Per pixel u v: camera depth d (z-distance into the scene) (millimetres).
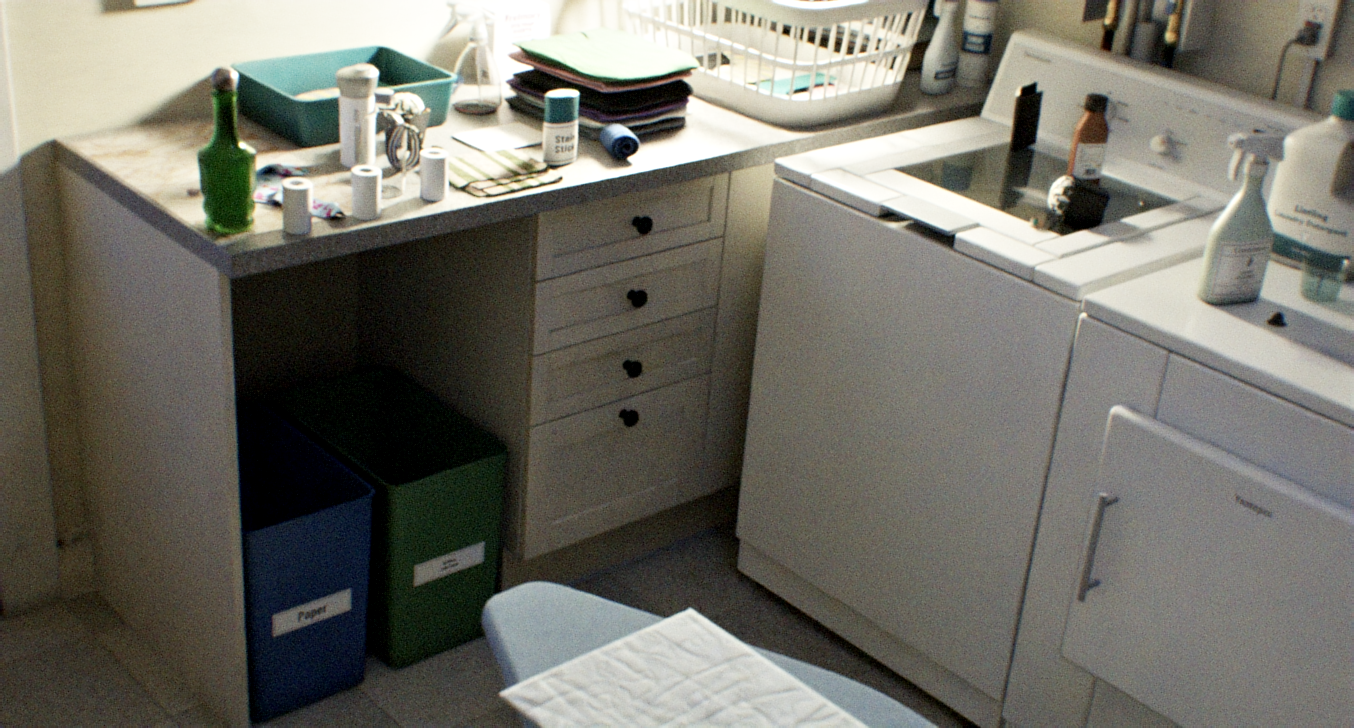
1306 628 2425
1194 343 2496
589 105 3103
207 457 2764
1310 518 2377
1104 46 3414
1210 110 3111
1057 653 2843
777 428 3282
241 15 3072
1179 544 2555
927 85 3549
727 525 3713
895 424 3040
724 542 3654
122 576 3193
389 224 2688
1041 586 2833
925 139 3282
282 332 3394
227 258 2531
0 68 2808
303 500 3150
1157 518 2574
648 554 3576
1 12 2774
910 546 3087
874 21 3619
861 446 3119
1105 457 2620
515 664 1710
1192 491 2515
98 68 2936
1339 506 2358
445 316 3241
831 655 3305
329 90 3191
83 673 3082
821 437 3194
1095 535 2617
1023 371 2789
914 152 3194
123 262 2828
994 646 2990
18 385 3046
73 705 2998
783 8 3154
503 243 3035
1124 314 2577
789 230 3123
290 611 2923
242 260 2538
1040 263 2736
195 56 3045
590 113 3118
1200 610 2556
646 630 1773
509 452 3188
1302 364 2448
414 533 3039
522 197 2844
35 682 3049
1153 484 2565
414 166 2915
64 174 2928
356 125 2862
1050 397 2760
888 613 3174
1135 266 2753
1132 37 3325
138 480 3015
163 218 2667
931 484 3009
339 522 2913
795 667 1740
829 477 3205
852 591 3234
